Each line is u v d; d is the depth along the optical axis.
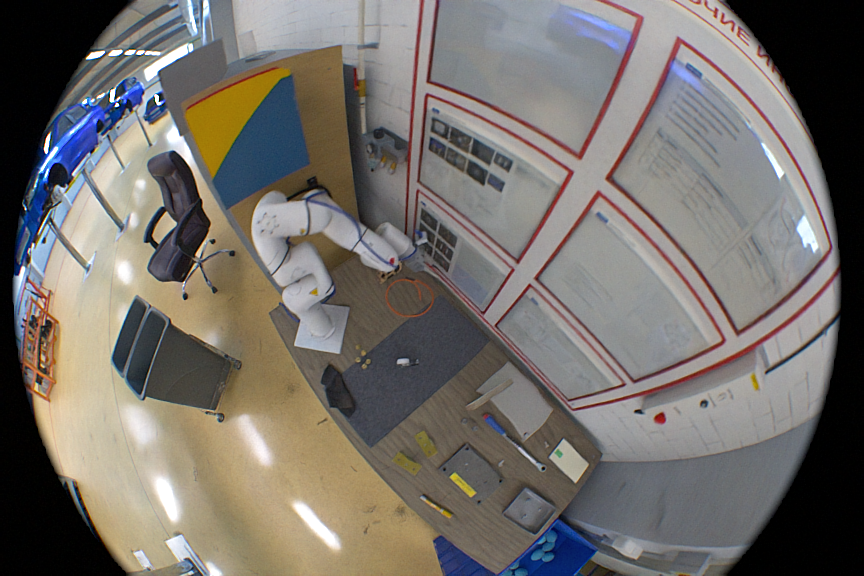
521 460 0.791
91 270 1.632
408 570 0.989
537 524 0.642
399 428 0.832
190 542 0.630
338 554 1.002
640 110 0.245
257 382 1.569
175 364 0.915
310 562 0.916
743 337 0.219
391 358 0.959
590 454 0.795
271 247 0.587
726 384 0.245
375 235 0.693
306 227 0.542
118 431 0.878
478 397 0.914
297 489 1.227
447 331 1.037
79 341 1.046
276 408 1.501
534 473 0.763
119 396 1.080
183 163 1.191
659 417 0.429
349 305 1.057
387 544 1.100
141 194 2.603
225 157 0.457
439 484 0.735
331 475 1.326
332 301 1.058
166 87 0.247
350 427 0.813
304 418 1.501
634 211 0.365
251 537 0.912
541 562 0.701
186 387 1.003
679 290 0.344
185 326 1.663
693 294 0.318
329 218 0.565
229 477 1.141
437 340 1.013
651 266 0.383
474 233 0.798
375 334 1.005
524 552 0.596
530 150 0.476
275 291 1.962
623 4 0.117
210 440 1.249
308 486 1.255
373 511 1.229
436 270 1.141
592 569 0.830
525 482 0.744
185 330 1.645
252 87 0.379
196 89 0.331
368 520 1.188
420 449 0.799
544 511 0.672
